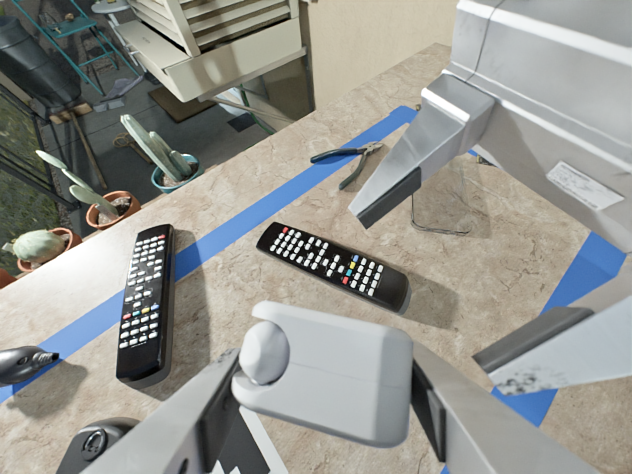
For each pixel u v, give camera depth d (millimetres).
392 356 65
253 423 201
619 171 62
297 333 69
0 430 212
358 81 870
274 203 331
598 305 60
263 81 1415
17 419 215
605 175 66
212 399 64
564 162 74
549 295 239
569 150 70
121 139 1798
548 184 91
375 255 277
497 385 61
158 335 225
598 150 64
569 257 259
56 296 278
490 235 280
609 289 64
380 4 650
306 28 908
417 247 279
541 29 60
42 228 1342
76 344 247
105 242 316
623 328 54
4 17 1756
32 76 1929
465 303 241
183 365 229
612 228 81
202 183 363
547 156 77
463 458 51
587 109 63
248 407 65
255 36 790
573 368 56
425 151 86
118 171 1598
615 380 199
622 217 70
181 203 344
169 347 232
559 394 197
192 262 290
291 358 67
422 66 508
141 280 257
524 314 232
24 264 600
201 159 1603
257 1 744
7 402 223
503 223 288
